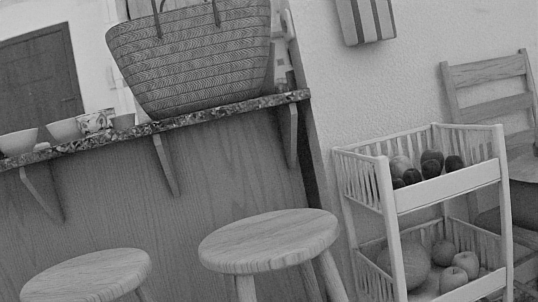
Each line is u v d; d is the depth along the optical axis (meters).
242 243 0.766
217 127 1.197
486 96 1.157
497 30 1.152
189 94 1.002
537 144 0.919
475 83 1.117
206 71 0.997
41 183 1.012
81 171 1.127
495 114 1.133
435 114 1.124
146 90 0.986
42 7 3.275
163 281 1.198
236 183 1.220
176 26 0.961
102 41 3.419
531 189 0.875
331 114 1.062
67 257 1.134
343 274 1.110
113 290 0.650
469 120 1.097
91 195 1.138
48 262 1.122
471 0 1.126
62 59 3.356
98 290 0.639
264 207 1.242
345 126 1.072
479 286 0.842
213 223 1.215
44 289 0.681
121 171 1.151
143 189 1.167
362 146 1.086
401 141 1.108
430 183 0.791
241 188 1.224
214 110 0.984
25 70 3.291
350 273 1.108
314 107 1.052
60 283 0.706
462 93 1.138
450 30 1.116
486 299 1.084
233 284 0.863
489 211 1.104
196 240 1.209
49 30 3.298
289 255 0.665
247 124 1.213
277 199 1.248
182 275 1.208
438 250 1.037
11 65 3.257
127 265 0.753
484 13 1.138
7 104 3.278
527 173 0.872
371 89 1.079
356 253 1.035
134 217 1.167
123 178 1.153
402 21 1.084
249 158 1.222
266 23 1.031
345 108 1.068
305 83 1.053
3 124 3.283
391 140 1.101
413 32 1.092
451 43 1.120
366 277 1.082
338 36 1.050
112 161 1.143
